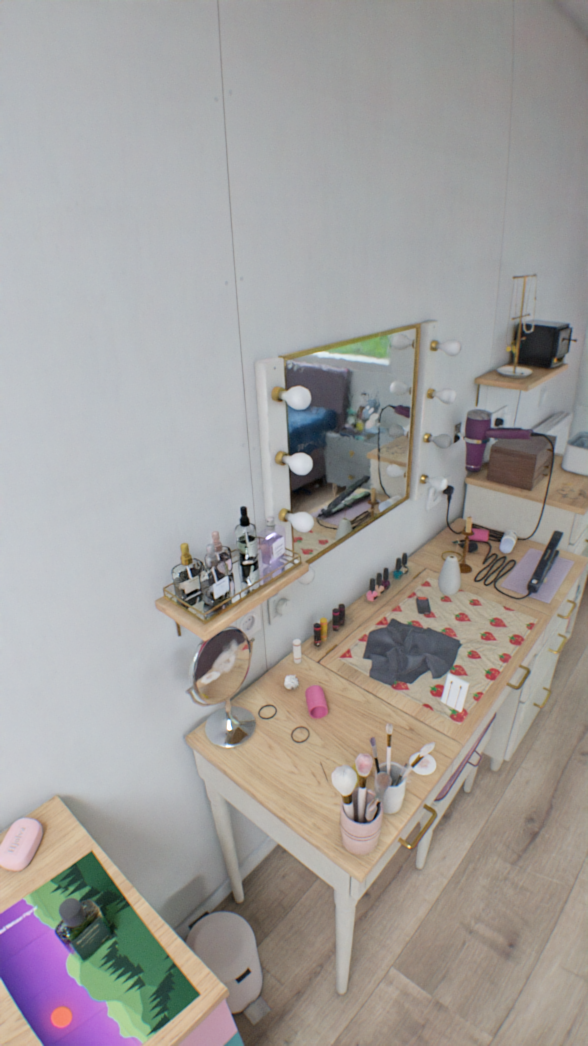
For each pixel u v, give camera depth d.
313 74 0.907
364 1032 1.174
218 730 1.150
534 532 1.770
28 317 0.680
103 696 0.962
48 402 0.736
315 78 0.913
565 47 1.695
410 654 1.287
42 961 0.660
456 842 1.640
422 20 1.081
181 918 1.381
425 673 1.299
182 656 1.094
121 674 0.981
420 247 1.332
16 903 0.734
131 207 0.740
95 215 0.704
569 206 2.092
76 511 0.819
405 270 1.310
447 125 1.271
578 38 1.769
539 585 1.556
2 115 0.572
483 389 1.890
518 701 1.666
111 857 1.096
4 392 0.685
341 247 1.106
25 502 0.751
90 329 0.751
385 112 1.084
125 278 0.768
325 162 0.999
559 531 1.709
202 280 0.871
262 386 1.018
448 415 1.729
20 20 0.539
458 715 1.178
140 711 1.046
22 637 0.805
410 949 1.358
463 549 1.675
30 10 0.541
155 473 0.912
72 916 0.623
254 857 1.569
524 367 1.931
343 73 0.960
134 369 0.825
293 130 0.915
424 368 1.471
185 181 0.791
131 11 0.635
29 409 0.718
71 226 0.684
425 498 1.775
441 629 1.444
